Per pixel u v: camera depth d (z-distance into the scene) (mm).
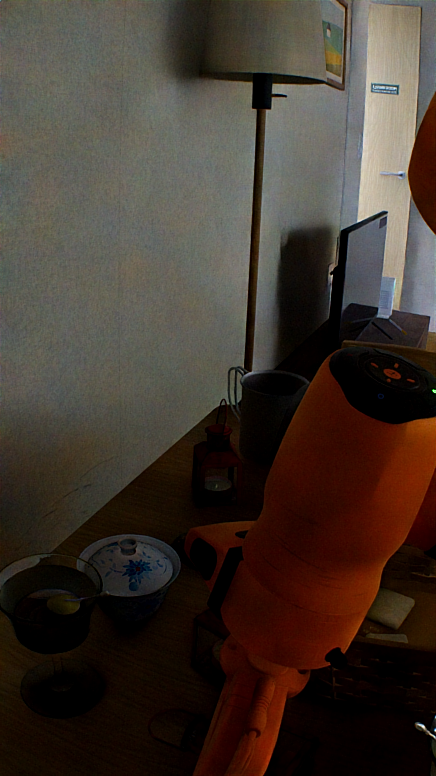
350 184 2793
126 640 620
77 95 962
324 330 2592
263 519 376
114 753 489
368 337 2536
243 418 969
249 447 970
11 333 950
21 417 1011
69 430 1146
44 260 988
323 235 2502
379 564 357
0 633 612
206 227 1510
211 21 1156
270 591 362
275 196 1910
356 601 360
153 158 1224
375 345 1309
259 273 1903
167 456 981
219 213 1562
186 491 891
